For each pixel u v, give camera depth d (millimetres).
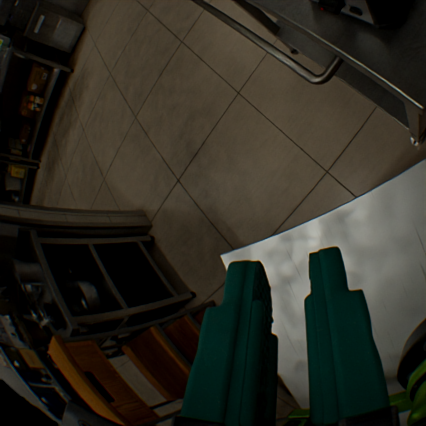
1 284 768
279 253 357
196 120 1634
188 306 1398
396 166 1088
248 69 1536
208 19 1769
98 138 2138
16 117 2889
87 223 1259
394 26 340
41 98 2607
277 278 349
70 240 1113
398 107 931
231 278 83
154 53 1964
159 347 877
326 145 1254
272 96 1433
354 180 1160
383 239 300
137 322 1381
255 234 1316
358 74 1025
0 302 844
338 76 1061
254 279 82
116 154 1962
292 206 1264
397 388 204
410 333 240
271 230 1283
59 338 520
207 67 1679
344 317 58
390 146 1118
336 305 63
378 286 285
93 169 2105
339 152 1219
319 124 1290
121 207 1832
